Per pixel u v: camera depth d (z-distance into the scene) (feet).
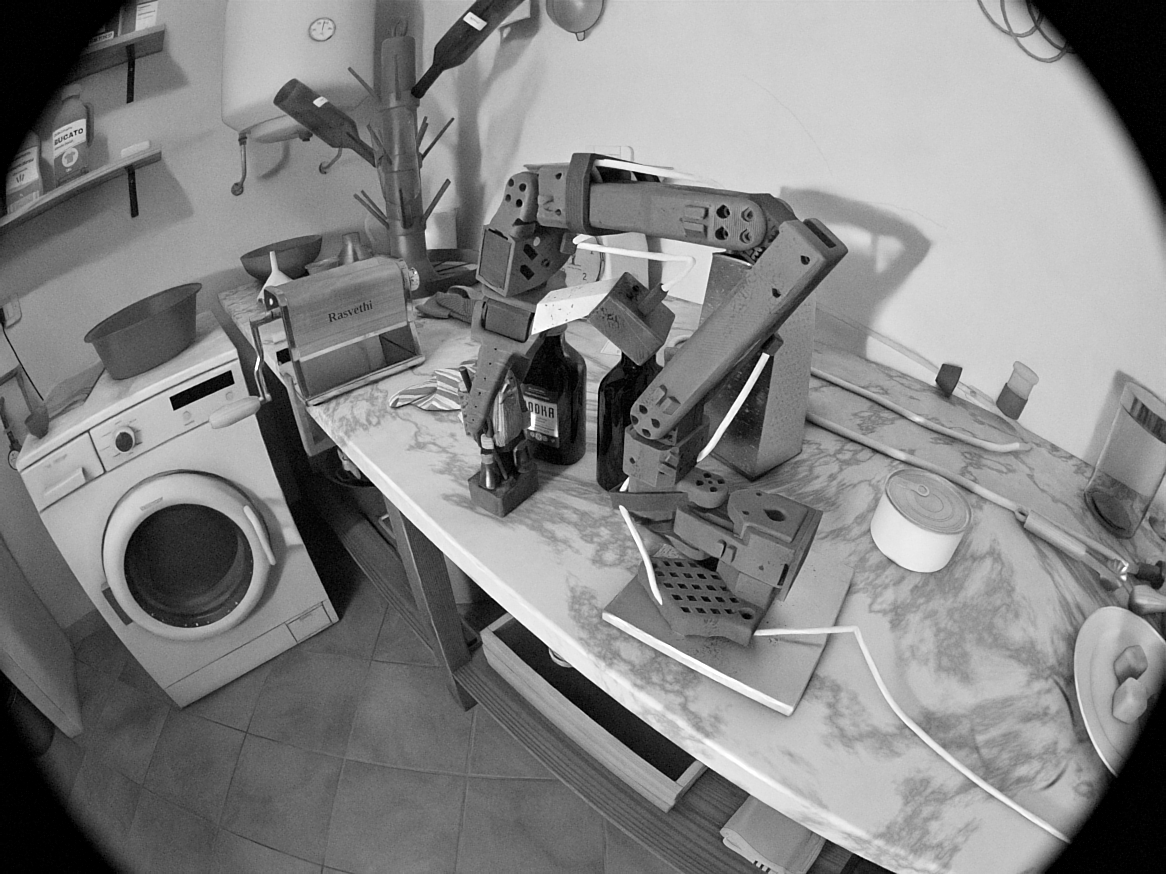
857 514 1.323
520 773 3.209
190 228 3.404
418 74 3.858
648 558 1.025
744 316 0.712
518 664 2.974
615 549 1.240
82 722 2.540
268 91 2.488
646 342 0.925
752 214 0.654
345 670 3.879
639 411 0.903
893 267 2.025
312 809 2.712
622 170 0.876
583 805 2.992
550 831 2.809
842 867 1.908
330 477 4.461
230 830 2.326
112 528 2.312
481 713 3.646
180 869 1.811
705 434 1.019
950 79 1.338
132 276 3.118
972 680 0.806
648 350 0.933
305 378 1.815
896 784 0.653
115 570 2.345
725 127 2.313
